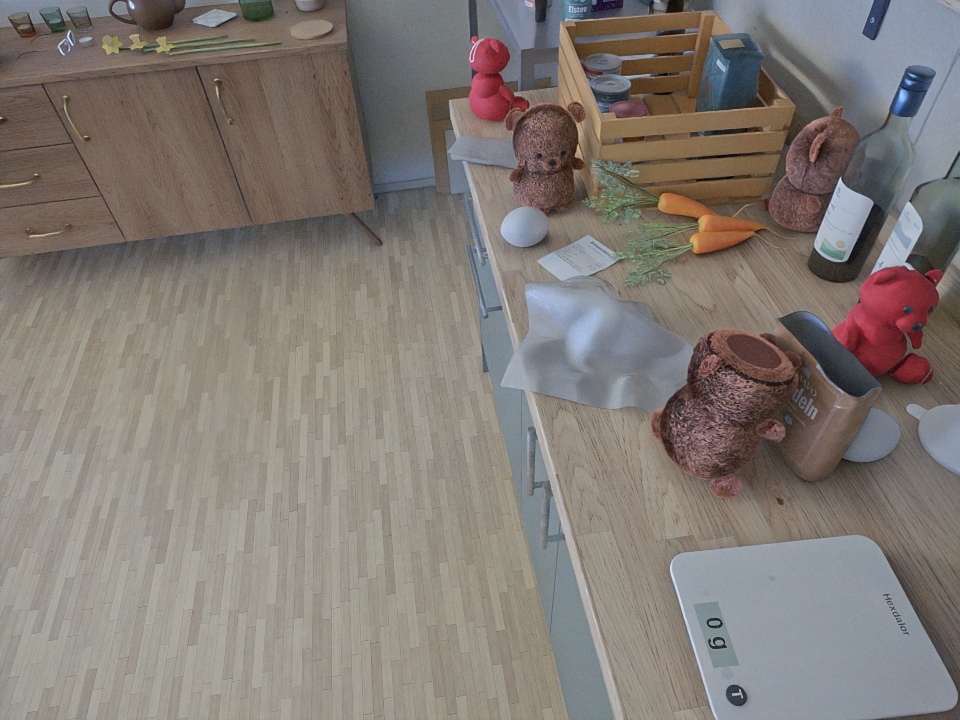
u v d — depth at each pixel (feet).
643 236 3.541
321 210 7.803
